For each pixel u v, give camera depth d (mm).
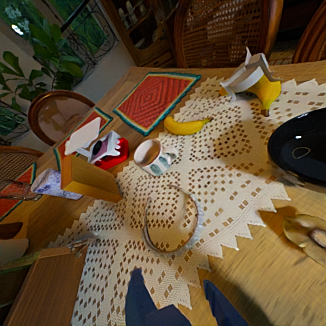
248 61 308
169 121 393
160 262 260
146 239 274
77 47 2093
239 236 225
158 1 1729
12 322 223
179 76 554
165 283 244
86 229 392
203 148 334
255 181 249
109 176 410
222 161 295
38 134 913
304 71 314
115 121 653
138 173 402
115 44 2323
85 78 2264
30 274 247
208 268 224
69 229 426
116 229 343
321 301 175
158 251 246
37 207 586
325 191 175
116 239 329
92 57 2225
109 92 888
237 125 323
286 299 184
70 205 489
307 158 222
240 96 358
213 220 249
